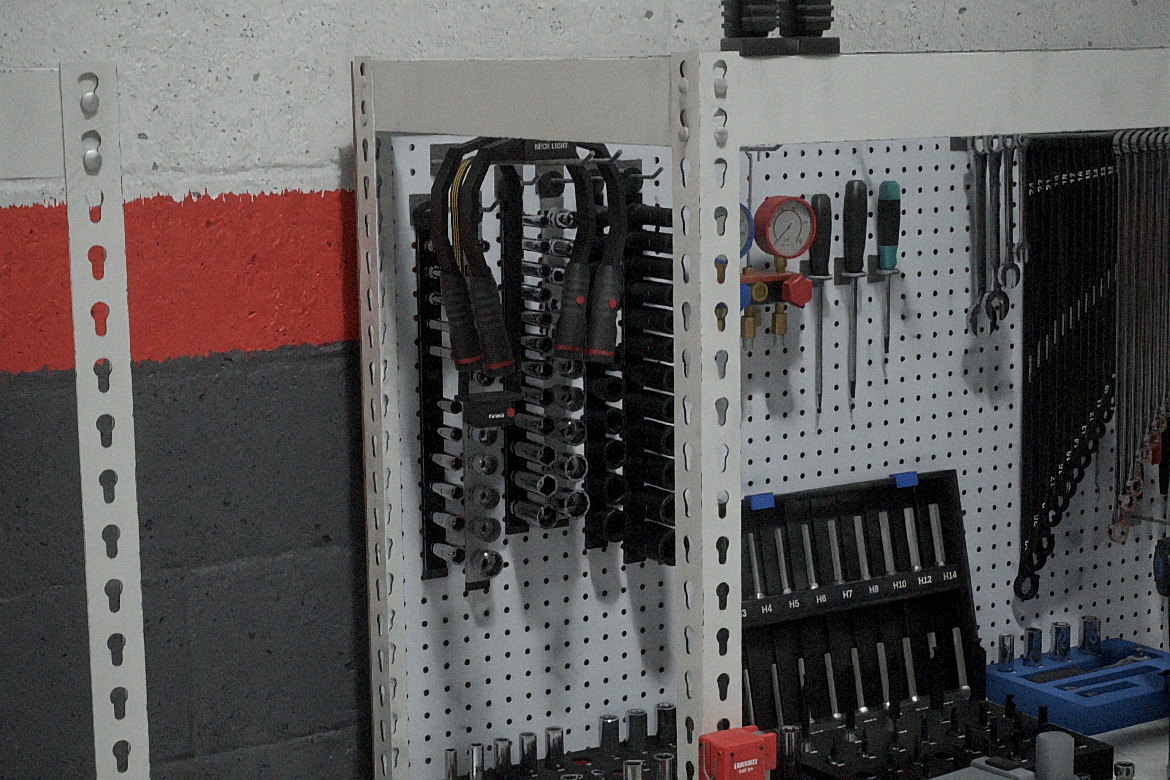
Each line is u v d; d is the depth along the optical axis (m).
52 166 1.427
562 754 2.374
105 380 2.172
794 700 2.534
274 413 2.274
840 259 2.558
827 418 2.581
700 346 1.719
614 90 1.794
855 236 2.533
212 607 2.264
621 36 2.443
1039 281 2.688
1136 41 2.865
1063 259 2.648
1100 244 2.591
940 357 2.663
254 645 2.295
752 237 2.400
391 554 2.287
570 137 1.860
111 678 1.490
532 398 2.288
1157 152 2.502
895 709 2.479
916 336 2.638
